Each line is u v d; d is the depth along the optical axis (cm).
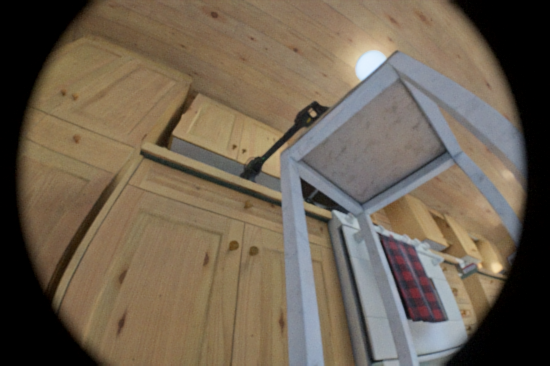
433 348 72.4
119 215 61.5
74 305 41.6
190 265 62.7
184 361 46.0
